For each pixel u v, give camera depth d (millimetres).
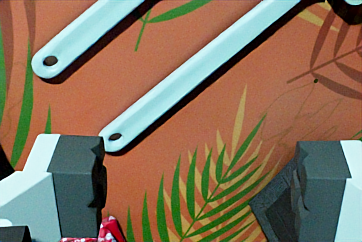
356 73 412
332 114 426
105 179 144
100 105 373
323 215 129
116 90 371
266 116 411
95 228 133
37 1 327
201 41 368
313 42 389
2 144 369
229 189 438
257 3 364
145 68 368
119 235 422
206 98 391
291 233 388
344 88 416
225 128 408
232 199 444
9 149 373
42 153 131
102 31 339
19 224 120
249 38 365
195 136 405
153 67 369
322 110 422
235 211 451
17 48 339
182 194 429
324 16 381
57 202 129
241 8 363
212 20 362
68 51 341
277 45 383
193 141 406
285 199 406
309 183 125
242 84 392
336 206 128
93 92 367
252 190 444
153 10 349
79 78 360
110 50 355
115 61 360
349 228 126
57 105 365
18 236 94
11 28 332
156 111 377
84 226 133
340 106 424
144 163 406
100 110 375
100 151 136
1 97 352
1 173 380
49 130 373
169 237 448
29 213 122
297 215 135
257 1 363
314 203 127
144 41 358
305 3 372
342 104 423
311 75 403
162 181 418
